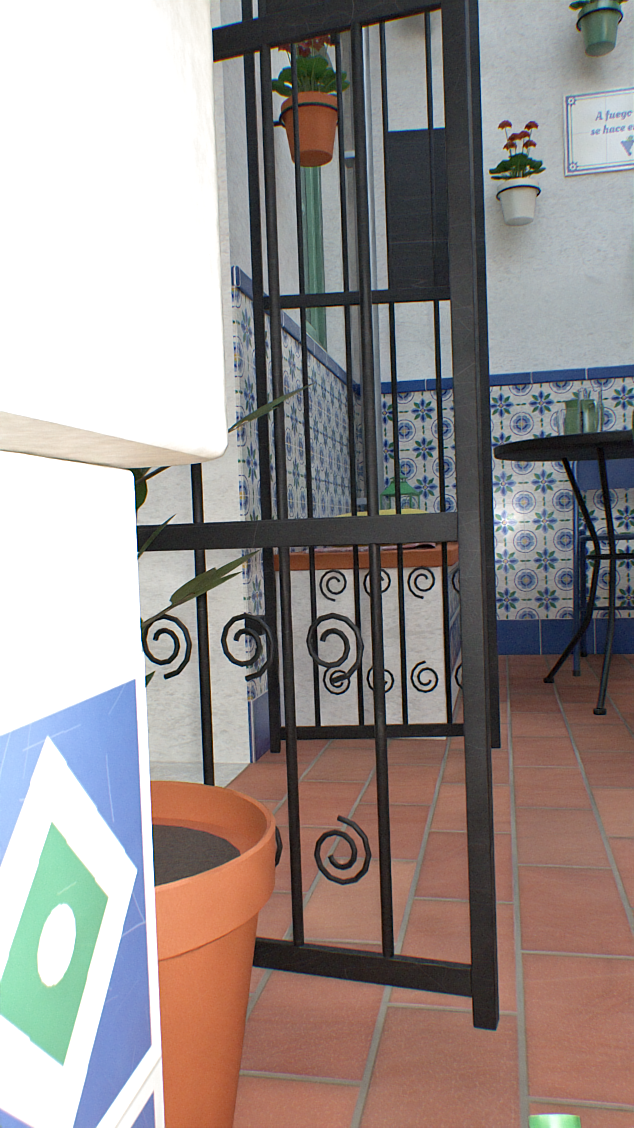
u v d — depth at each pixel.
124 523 0.383
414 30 3.506
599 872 1.298
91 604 0.350
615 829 1.476
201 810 0.869
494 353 3.493
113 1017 0.358
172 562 2.013
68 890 0.324
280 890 1.275
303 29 0.871
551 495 3.461
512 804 1.629
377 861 1.373
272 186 0.890
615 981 0.988
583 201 3.403
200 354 0.331
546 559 3.474
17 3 0.209
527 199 3.286
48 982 0.309
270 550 1.937
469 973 0.856
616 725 2.230
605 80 3.370
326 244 3.369
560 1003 0.947
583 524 3.441
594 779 1.768
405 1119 0.770
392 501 3.587
